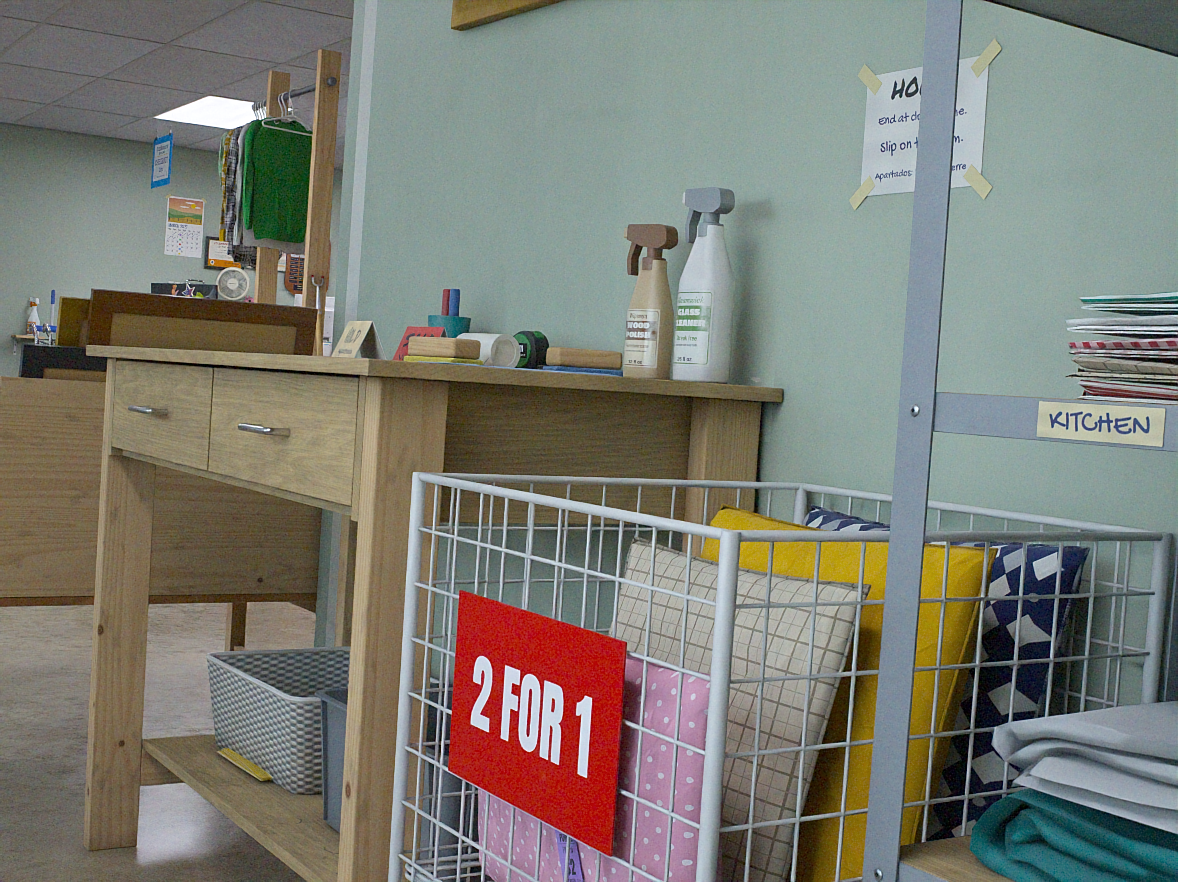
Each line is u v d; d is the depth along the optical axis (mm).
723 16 2148
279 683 2790
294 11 6642
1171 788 1101
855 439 1891
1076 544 1599
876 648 1443
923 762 1421
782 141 2030
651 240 2136
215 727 2692
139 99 9161
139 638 2708
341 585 2933
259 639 4898
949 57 1202
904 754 1216
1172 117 1516
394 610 1754
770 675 1433
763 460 2039
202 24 7006
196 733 3601
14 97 9347
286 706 2412
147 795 3058
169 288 9633
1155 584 1485
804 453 1970
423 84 2943
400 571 1755
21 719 3607
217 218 11298
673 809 1245
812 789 1445
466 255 2767
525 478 1718
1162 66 1528
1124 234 1561
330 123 6124
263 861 2702
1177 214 1508
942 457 1766
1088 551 1521
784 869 1381
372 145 3130
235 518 3180
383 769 1759
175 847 2743
